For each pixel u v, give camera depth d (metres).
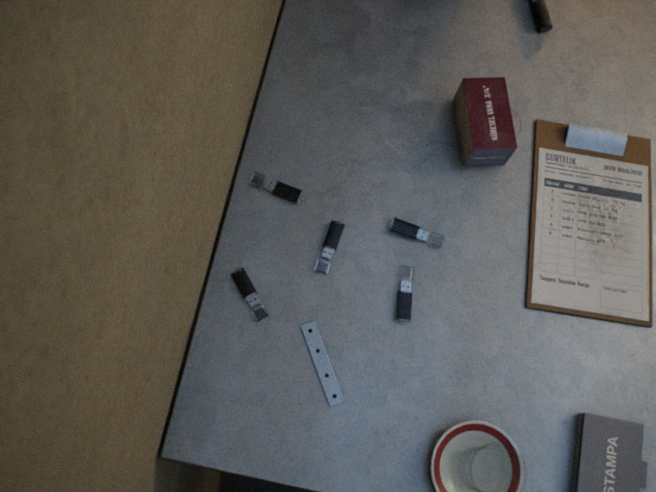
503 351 0.736
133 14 0.367
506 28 0.873
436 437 0.703
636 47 0.876
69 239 0.346
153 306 0.549
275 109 0.816
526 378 0.728
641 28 0.887
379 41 0.856
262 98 0.820
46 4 0.269
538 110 0.836
